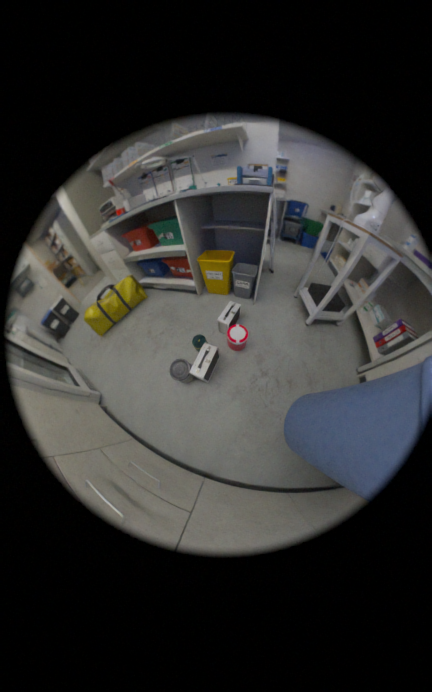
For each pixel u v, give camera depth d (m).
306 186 1.215
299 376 0.772
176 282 1.212
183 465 0.509
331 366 0.778
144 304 1.243
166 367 0.860
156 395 0.752
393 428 0.079
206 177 0.608
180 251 0.813
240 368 0.837
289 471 0.448
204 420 0.669
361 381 0.654
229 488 0.350
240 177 0.338
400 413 0.080
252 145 0.303
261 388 0.757
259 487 0.413
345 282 1.054
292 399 0.698
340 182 0.792
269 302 1.143
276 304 1.127
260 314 1.070
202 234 0.907
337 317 0.858
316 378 0.748
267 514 0.184
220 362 0.867
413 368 0.101
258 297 1.182
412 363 0.227
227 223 0.861
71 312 1.185
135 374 0.831
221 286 1.113
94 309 0.868
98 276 2.086
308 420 0.418
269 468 0.480
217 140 0.276
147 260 1.120
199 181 0.647
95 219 0.656
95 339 1.038
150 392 0.762
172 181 0.643
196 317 1.087
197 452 0.560
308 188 1.234
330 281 1.361
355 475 0.101
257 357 0.871
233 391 0.759
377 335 0.605
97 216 0.656
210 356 0.712
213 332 0.997
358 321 0.984
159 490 0.227
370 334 0.676
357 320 0.992
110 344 0.990
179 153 0.390
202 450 0.567
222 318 0.849
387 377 0.182
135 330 1.058
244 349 0.908
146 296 1.280
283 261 1.597
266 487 0.408
